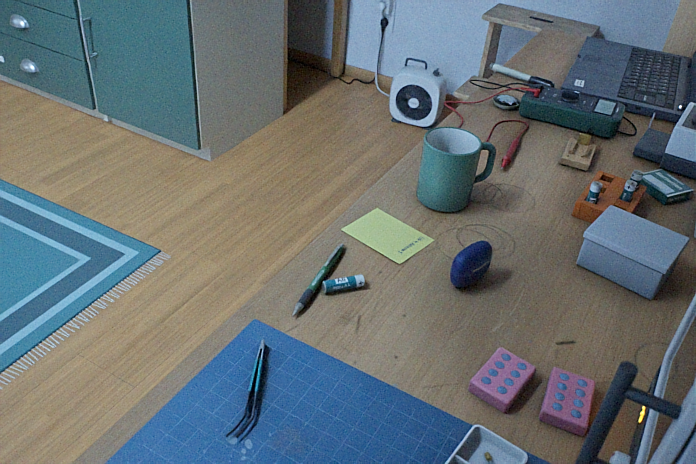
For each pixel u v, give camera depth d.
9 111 2.655
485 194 0.970
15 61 2.657
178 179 2.333
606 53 1.423
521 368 0.674
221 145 2.469
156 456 0.583
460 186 0.897
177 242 2.046
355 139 2.655
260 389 0.650
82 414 1.514
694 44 1.528
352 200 2.298
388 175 0.995
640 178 0.945
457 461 0.586
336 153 2.554
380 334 0.724
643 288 0.798
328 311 0.748
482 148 0.916
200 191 2.281
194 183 2.319
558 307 0.779
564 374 0.671
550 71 1.370
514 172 1.026
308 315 0.741
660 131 1.131
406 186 0.973
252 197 2.272
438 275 0.813
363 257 0.832
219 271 1.948
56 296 1.812
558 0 2.512
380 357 0.697
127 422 0.612
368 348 0.706
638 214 0.953
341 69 3.106
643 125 1.192
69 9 2.339
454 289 0.793
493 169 1.030
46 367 1.617
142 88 2.347
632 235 0.814
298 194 2.306
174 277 1.914
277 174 2.403
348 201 2.291
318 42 3.161
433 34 2.840
